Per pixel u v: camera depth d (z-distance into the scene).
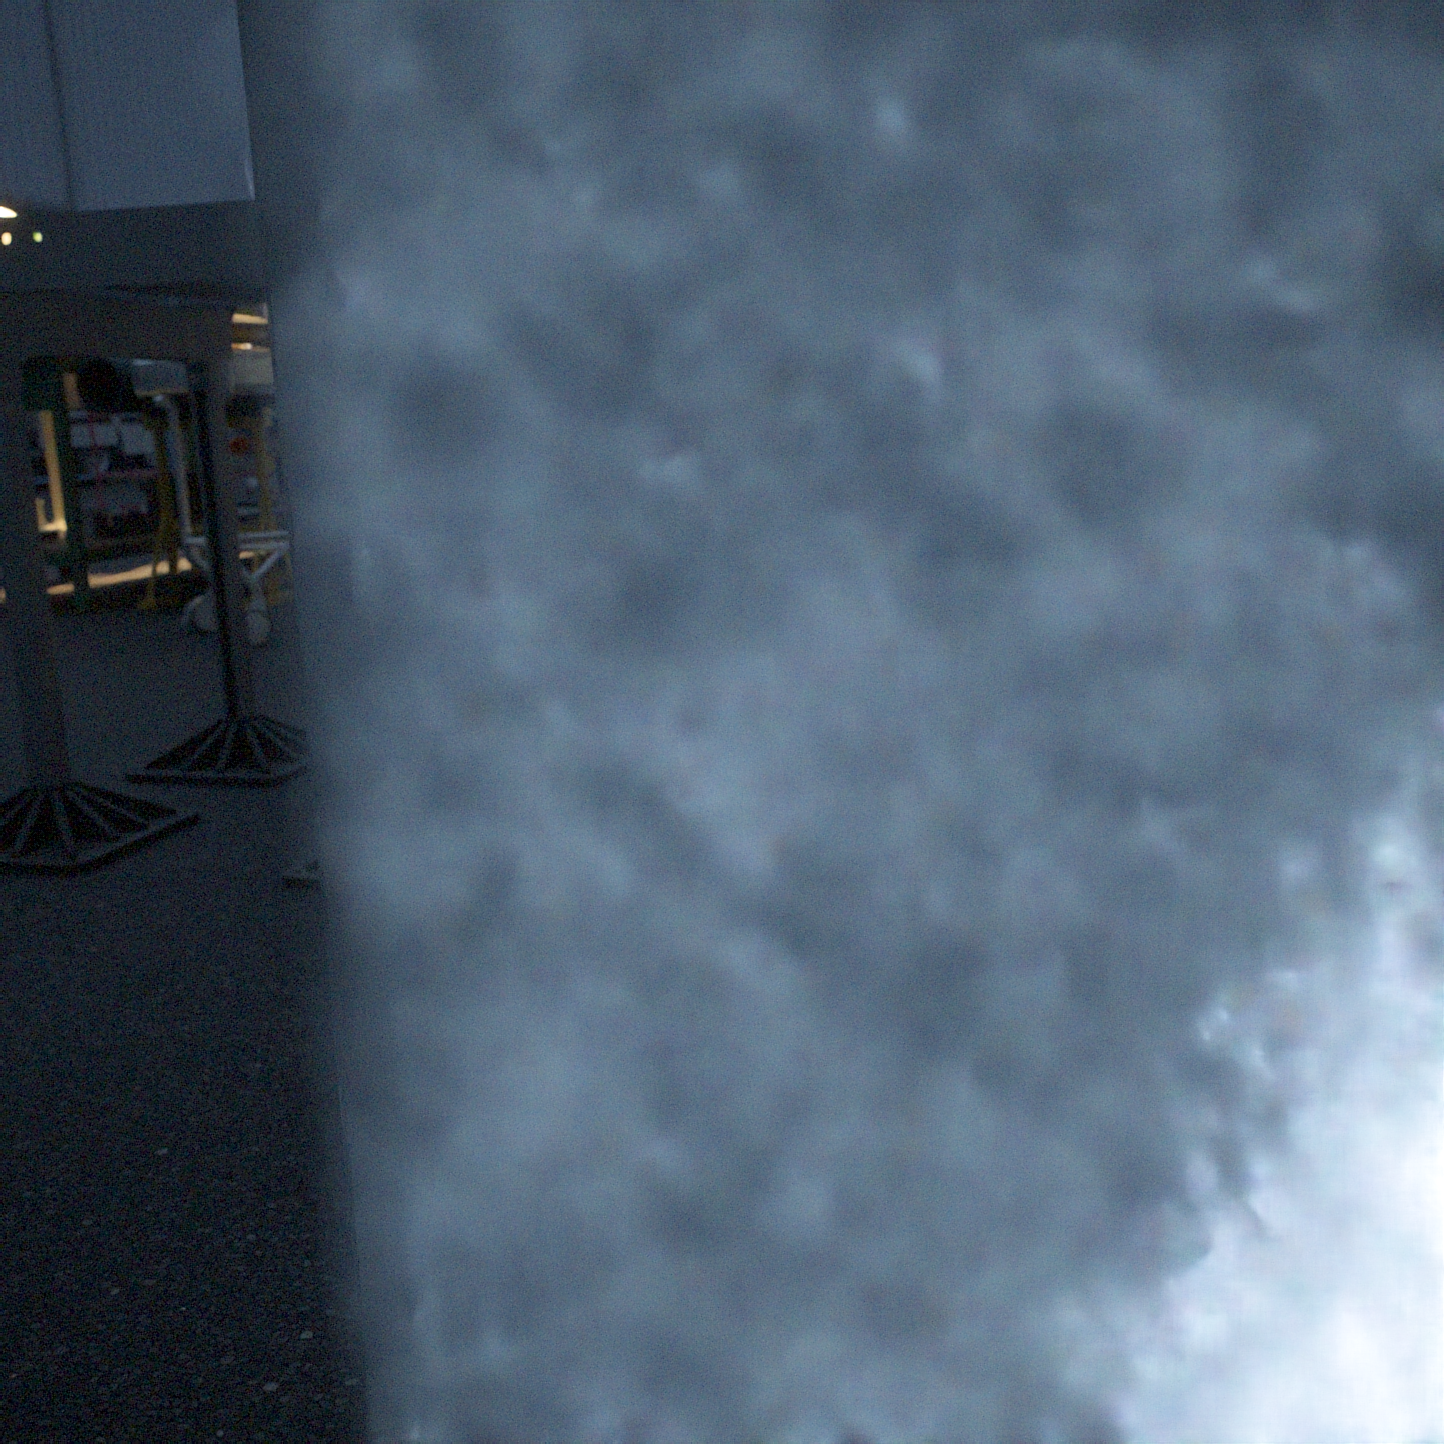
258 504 10.779
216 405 2.634
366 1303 0.925
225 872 2.117
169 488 5.191
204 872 2.121
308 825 2.345
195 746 2.722
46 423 6.054
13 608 2.215
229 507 2.677
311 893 2.010
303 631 0.841
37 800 2.246
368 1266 0.919
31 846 2.206
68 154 18.892
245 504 10.803
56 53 18.653
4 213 5.568
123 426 15.490
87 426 14.898
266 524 5.103
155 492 6.015
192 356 2.566
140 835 2.262
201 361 2.593
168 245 2.081
